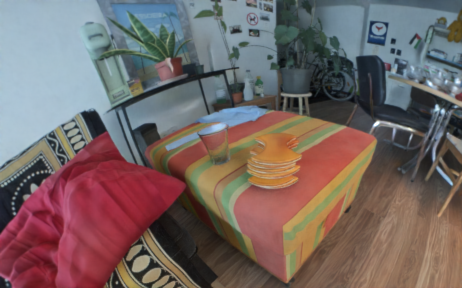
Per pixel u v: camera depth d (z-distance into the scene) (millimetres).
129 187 294
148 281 332
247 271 736
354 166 463
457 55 971
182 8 355
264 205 337
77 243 205
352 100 2635
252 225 373
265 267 630
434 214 944
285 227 327
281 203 338
